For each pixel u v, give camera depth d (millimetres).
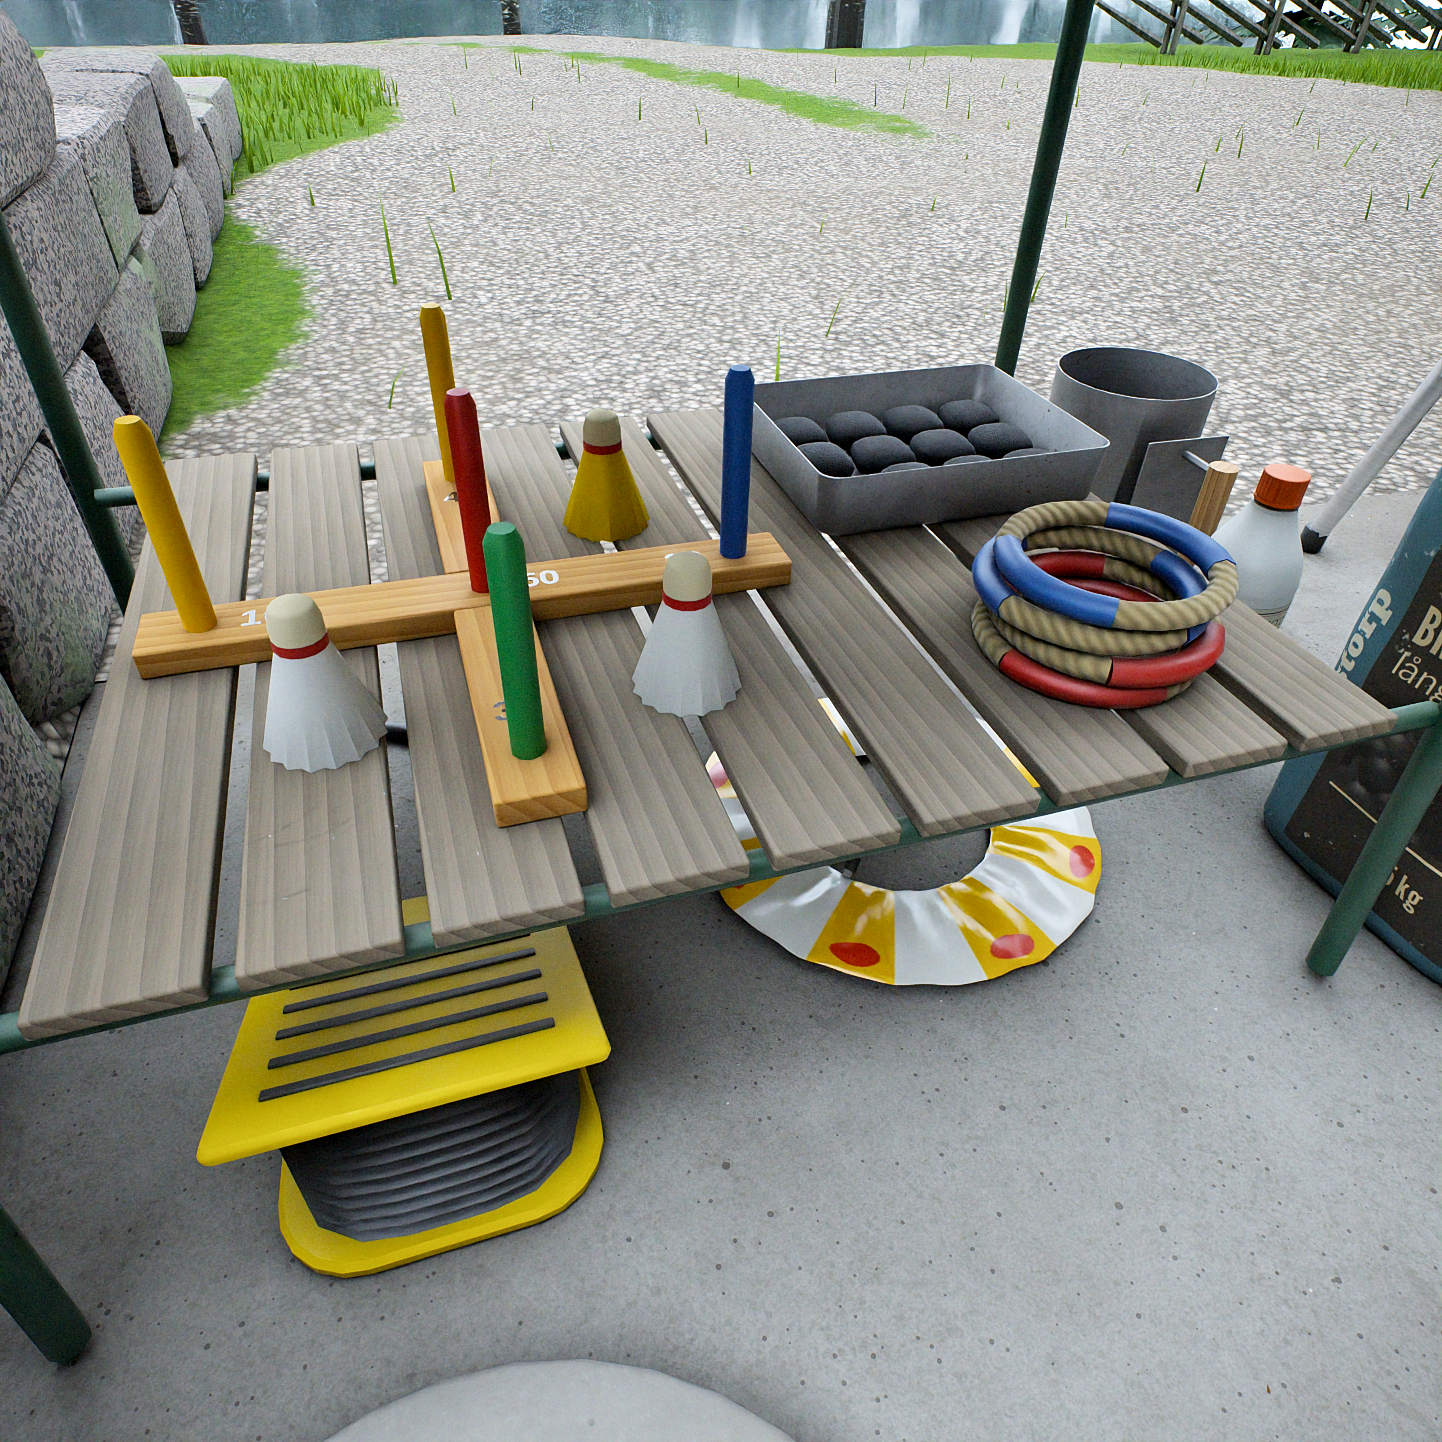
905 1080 667
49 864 796
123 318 1342
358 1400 513
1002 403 868
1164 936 771
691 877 459
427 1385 520
